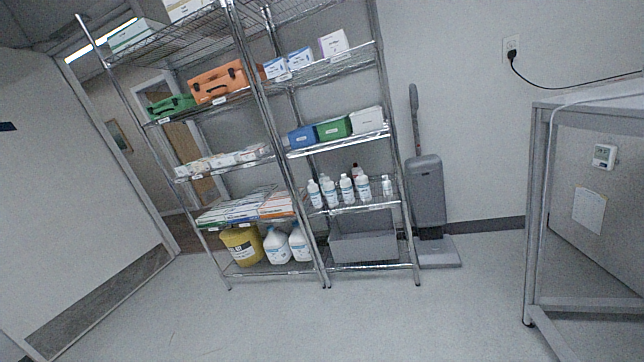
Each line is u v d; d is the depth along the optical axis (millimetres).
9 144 1381
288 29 1221
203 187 3877
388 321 1051
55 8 1470
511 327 891
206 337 1248
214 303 1492
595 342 778
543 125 597
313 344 1045
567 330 832
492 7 1006
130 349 1316
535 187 664
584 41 985
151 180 3721
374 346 963
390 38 1136
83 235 1633
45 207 1477
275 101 1398
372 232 1498
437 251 1292
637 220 798
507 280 1082
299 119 1379
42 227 1448
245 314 1329
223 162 1185
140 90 3089
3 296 1259
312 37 1211
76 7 1436
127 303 1765
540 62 1046
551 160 625
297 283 1457
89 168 1739
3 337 1308
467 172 1317
